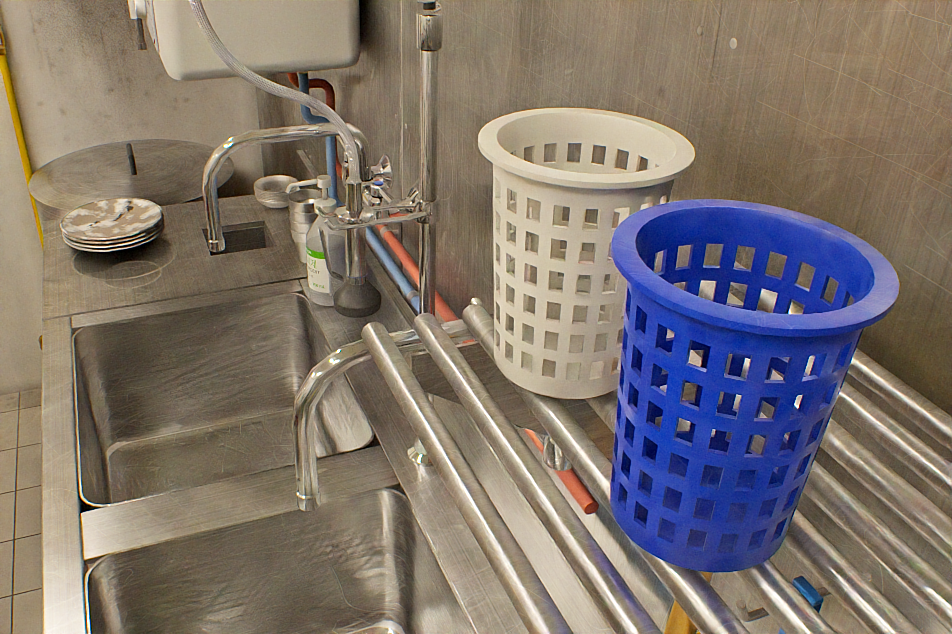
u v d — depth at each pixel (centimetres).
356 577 131.7
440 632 118.3
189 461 170.2
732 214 38.2
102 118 250.5
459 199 119.2
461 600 108.2
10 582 213.9
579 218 42.0
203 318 167.2
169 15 129.9
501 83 100.3
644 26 72.4
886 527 40.7
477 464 123.9
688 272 39.5
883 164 51.9
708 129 66.9
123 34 241.7
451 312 125.1
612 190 41.3
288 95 96.6
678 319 32.0
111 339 161.8
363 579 132.5
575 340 53.2
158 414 173.5
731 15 62.1
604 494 42.7
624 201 41.8
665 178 41.2
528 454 44.4
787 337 30.7
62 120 246.4
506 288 46.7
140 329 163.2
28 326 271.6
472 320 55.9
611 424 47.9
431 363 55.5
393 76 136.6
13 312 267.6
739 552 36.9
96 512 118.5
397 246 142.4
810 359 53.0
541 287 44.7
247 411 181.0
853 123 53.5
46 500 120.0
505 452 44.9
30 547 224.1
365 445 133.1
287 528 121.6
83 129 249.9
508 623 105.4
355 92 158.8
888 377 51.6
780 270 62.1
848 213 55.2
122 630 118.2
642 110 74.8
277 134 128.7
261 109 259.4
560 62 86.7
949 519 41.3
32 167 249.3
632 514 38.4
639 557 89.0
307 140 205.4
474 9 103.7
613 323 45.9
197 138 264.1
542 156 49.5
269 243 197.6
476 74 106.5
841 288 36.1
